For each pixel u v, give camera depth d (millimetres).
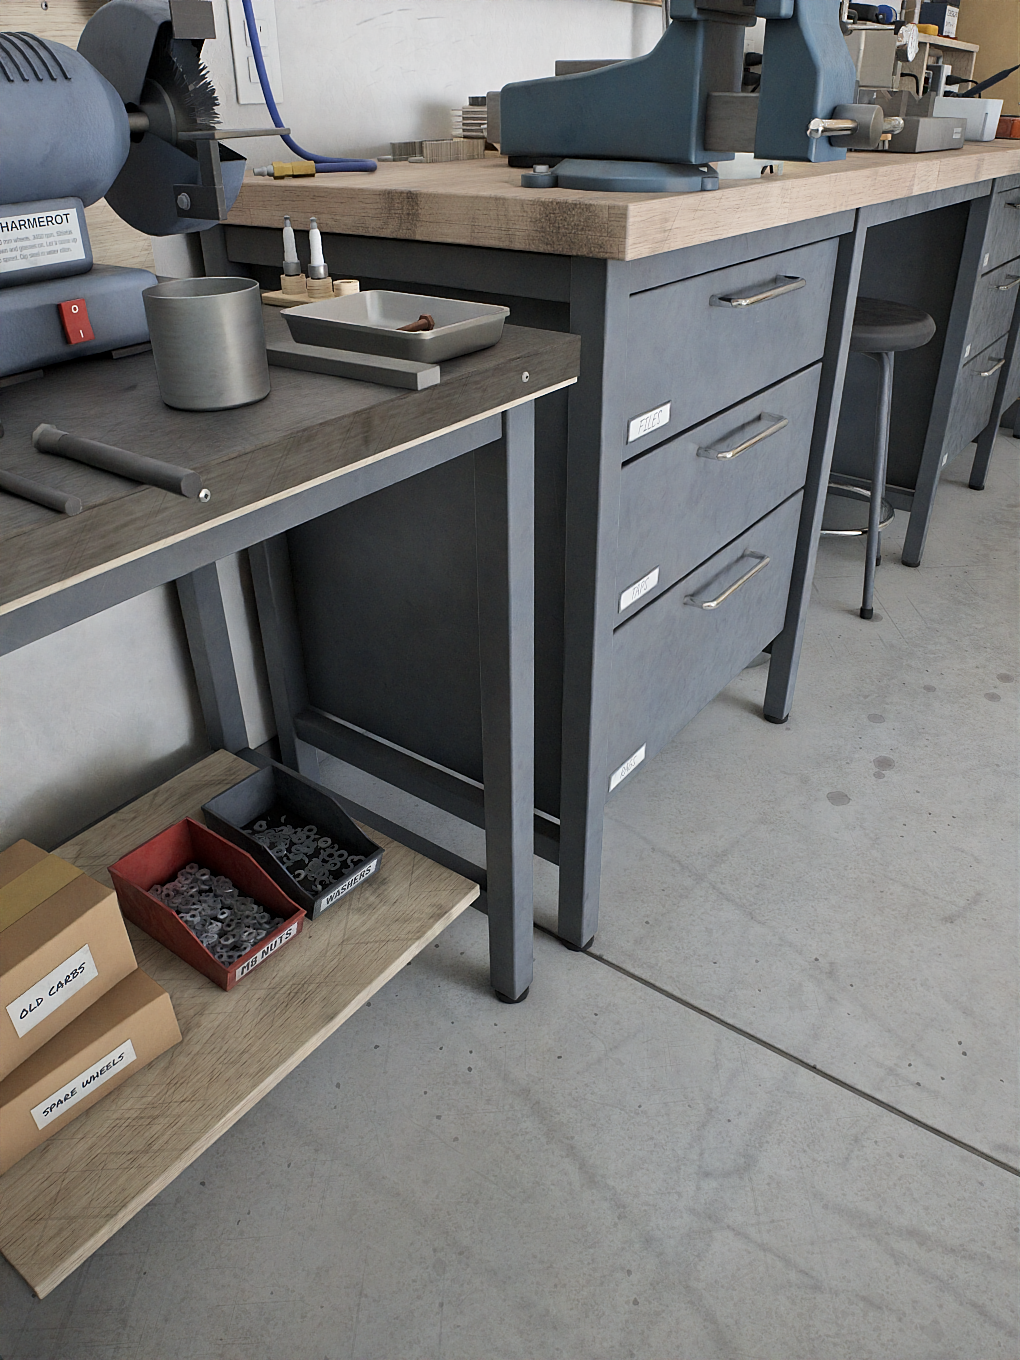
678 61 806
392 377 666
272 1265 926
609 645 1054
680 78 812
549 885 1382
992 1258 922
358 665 1353
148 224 810
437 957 1268
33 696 1157
